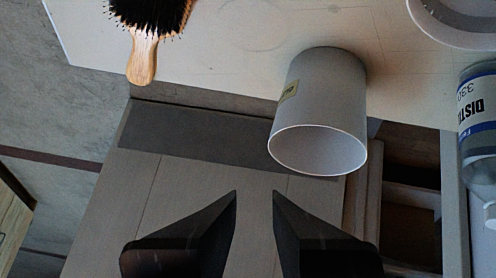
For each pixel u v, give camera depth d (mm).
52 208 3631
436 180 2121
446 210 781
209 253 187
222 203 218
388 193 2164
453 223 743
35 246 4791
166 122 2003
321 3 466
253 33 519
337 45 512
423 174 2133
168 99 2043
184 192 1838
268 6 482
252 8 488
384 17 467
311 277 161
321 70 495
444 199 798
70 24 562
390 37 488
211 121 2004
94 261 1702
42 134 2559
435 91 547
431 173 2137
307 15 483
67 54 615
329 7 469
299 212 203
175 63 590
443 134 860
